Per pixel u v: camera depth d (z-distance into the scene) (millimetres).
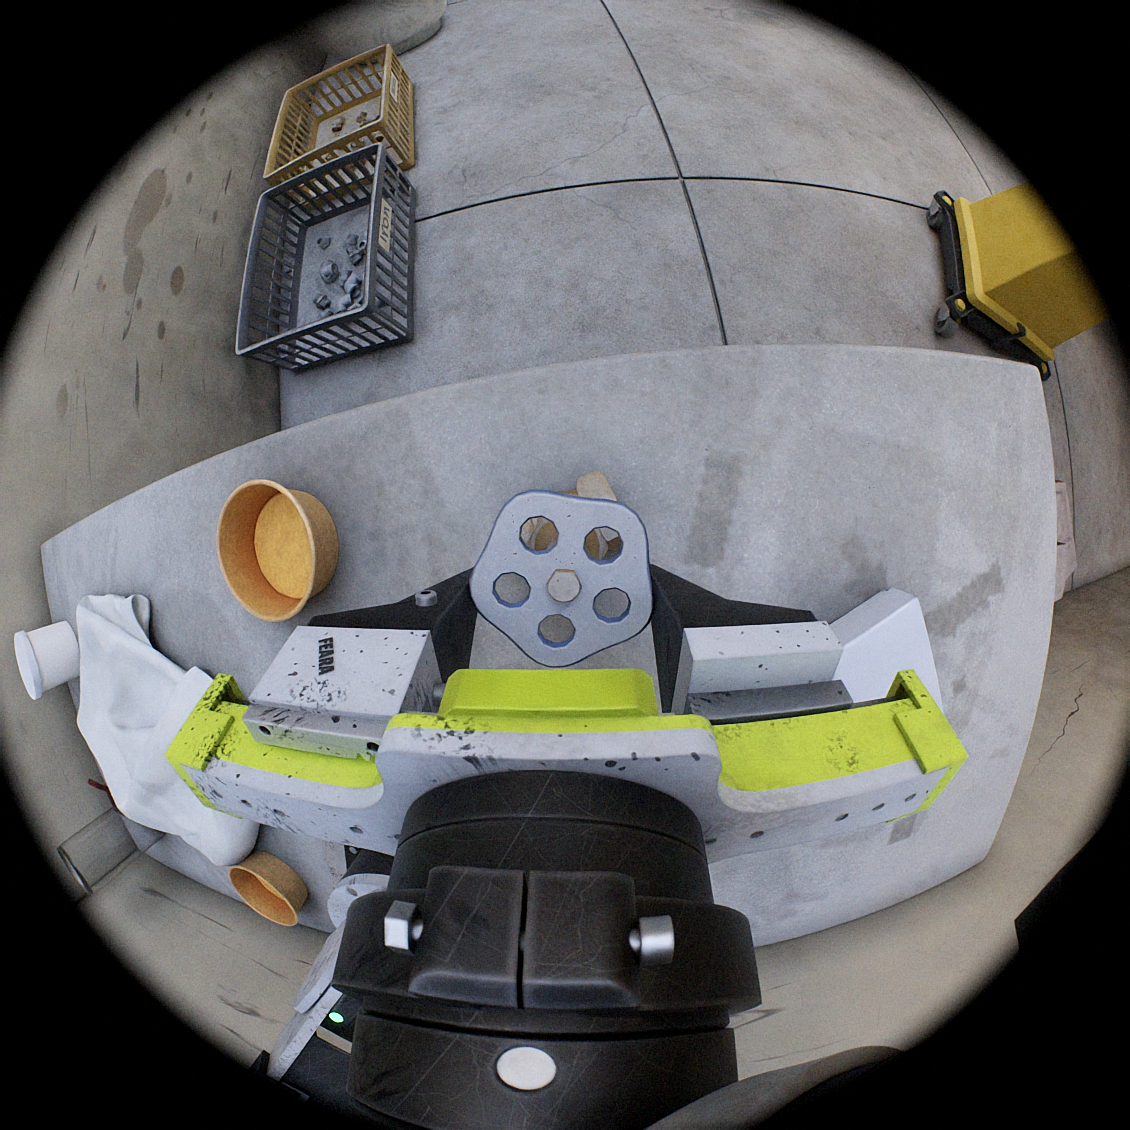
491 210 777
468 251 796
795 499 219
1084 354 616
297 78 616
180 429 582
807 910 255
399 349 838
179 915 270
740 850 81
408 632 107
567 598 141
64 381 316
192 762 77
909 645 188
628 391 220
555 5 626
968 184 598
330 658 98
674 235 754
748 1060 156
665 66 662
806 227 716
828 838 244
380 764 67
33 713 248
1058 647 524
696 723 69
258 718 82
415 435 233
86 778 308
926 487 209
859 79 574
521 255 789
